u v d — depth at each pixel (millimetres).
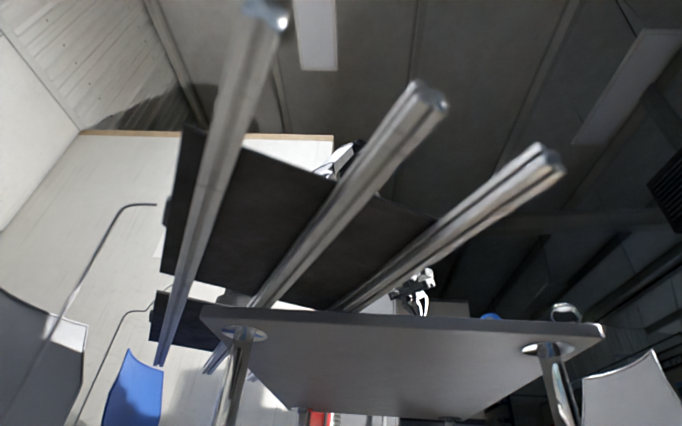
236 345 668
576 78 4182
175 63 3768
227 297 911
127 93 3189
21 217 2183
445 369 835
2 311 846
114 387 1120
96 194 2284
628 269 8100
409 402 1188
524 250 7395
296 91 4273
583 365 10144
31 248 2045
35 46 2304
